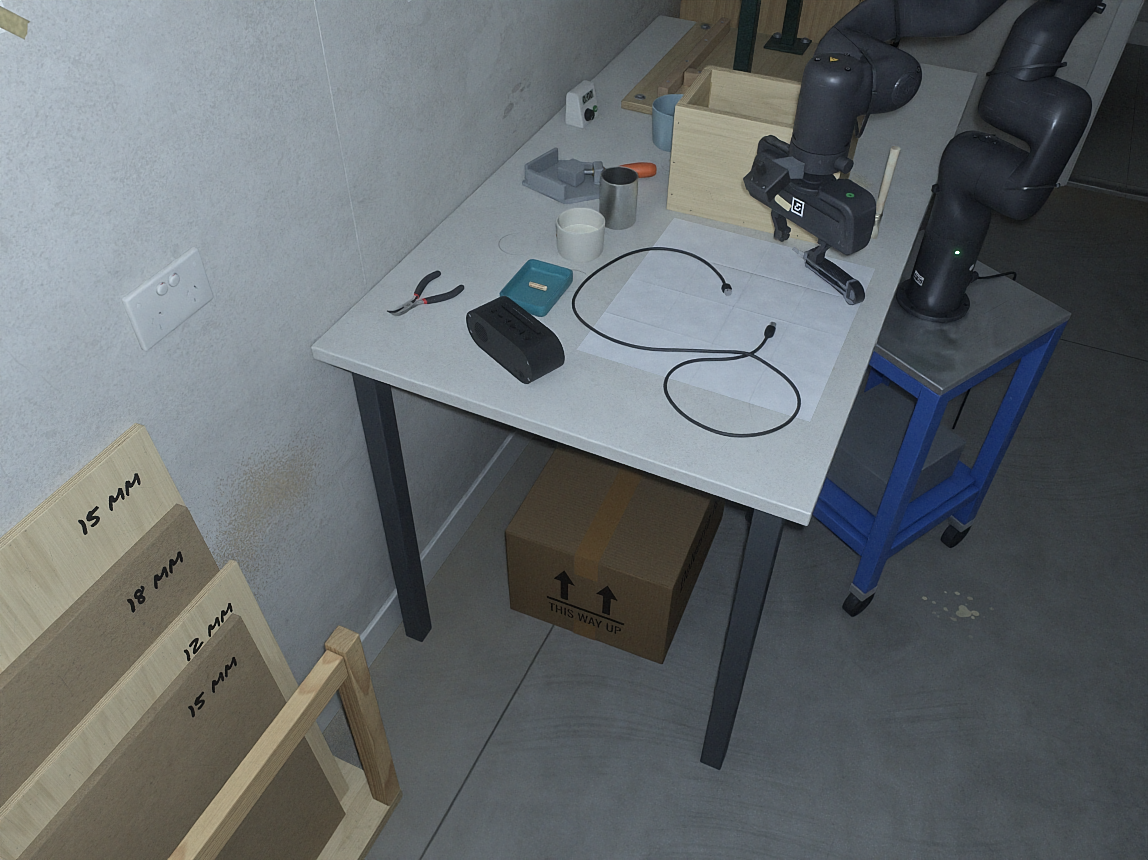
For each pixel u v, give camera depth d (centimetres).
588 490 188.1
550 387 132.1
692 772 173.6
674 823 166.9
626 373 134.4
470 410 131.4
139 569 112.4
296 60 117.3
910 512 190.4
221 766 130.5
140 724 115.8
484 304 135.9
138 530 113.2
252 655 131.2
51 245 93.3
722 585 203.7
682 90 195.7
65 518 103.3
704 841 164.7
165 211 105.3
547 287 148.5
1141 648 194.1
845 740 178.6
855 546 188.0
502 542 211.3
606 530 180.7
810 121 117.7
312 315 136.4
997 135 325.6
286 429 139.1
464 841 164.1
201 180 108.8
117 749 113.5
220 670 125.8
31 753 104.5
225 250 115.9
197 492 125.0
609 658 190.4
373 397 145.2
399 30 134.9
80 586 107.4
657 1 225.8
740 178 156.5
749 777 173.1
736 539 212.9
